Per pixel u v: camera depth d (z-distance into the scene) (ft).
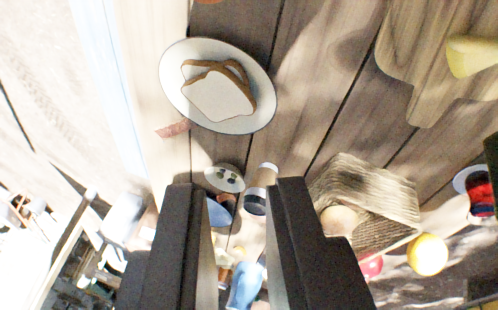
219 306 14.778
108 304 27.222
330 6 1.271
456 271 8.291
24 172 12.900
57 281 20.400
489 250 6.926
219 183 2.608
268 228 0.201
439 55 1.219
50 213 16.699
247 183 2.600
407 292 10.596
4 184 16.363
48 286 14.716
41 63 6.241
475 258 7.420
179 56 1.687
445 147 1.674
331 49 1.435
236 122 1.986
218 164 2.414
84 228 17.266
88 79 6.207
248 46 1.557
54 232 16.098
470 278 8.438
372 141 1.819
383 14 1.224
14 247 15.118
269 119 1.835
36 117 8.283
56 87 6.787
